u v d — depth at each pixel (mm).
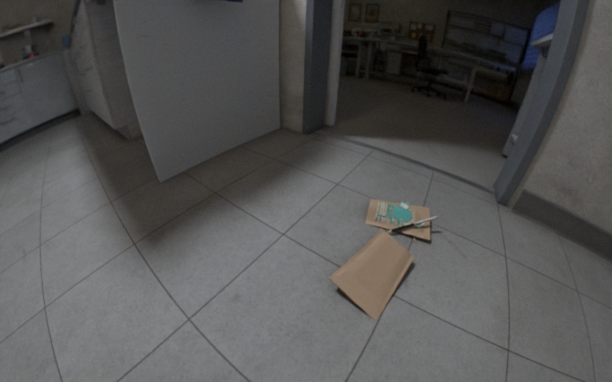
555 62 387
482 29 3833
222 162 859
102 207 603
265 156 907
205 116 787
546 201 554
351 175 803
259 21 774
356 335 354
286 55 950
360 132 1193
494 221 608
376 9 5149
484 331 331
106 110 960
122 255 460
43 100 1503
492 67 4179
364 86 2808
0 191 645
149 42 493
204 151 851
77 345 264
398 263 458
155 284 410
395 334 351
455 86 4746
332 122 1216
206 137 832
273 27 847
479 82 4598
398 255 470
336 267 479
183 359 298
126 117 1026
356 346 337
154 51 520
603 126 330
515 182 616
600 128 340
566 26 302
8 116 1194
